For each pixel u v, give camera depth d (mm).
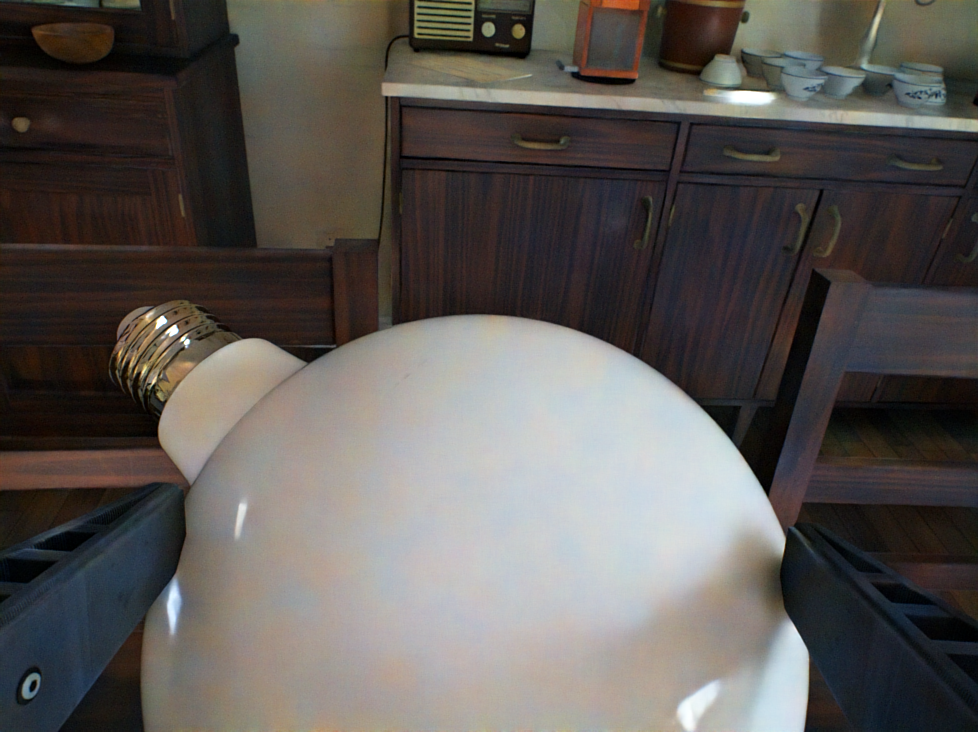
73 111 1281
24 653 73
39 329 546
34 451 593
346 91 1743
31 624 74
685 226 1486
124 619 93
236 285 551
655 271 1538
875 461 661
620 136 1373
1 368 1568
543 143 1328
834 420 1995
